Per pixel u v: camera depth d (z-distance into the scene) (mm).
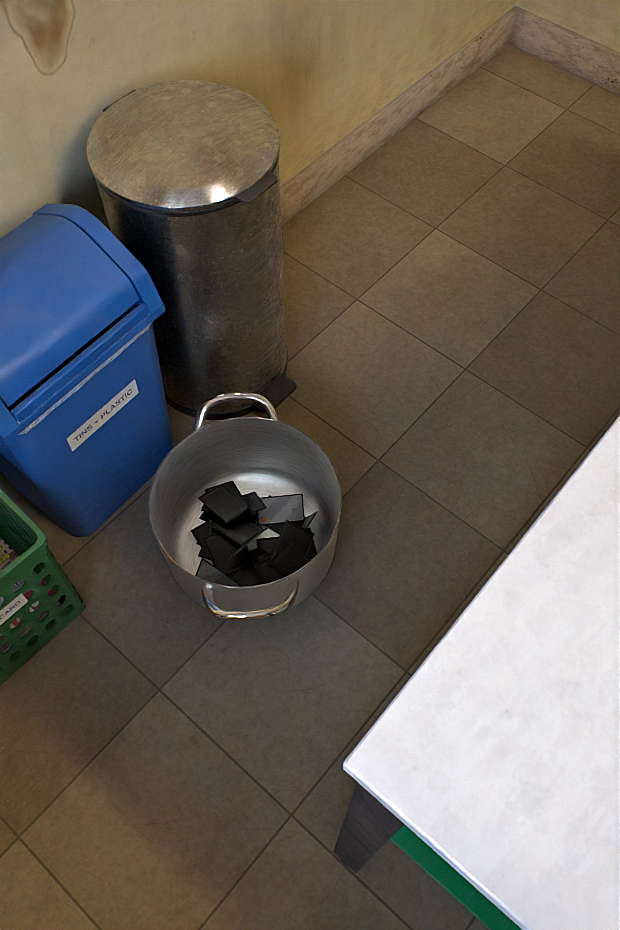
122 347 1217
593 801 521
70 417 1214
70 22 1177
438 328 1770
